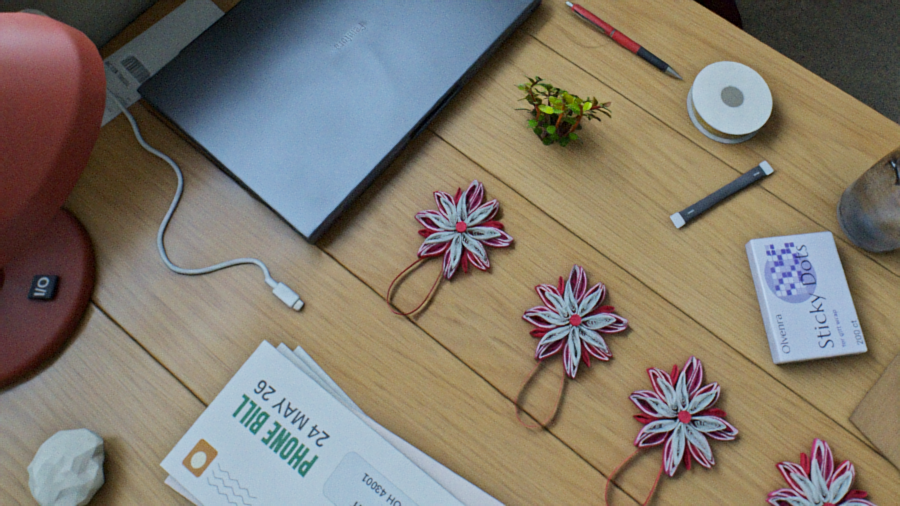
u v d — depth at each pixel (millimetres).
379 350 602
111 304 606
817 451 583
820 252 646
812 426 596
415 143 689
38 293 582
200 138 651
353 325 610
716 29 771
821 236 653
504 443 576
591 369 605
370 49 704
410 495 545
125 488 546
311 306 615
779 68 753
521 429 581
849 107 737
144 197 649
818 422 597
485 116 707
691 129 714
